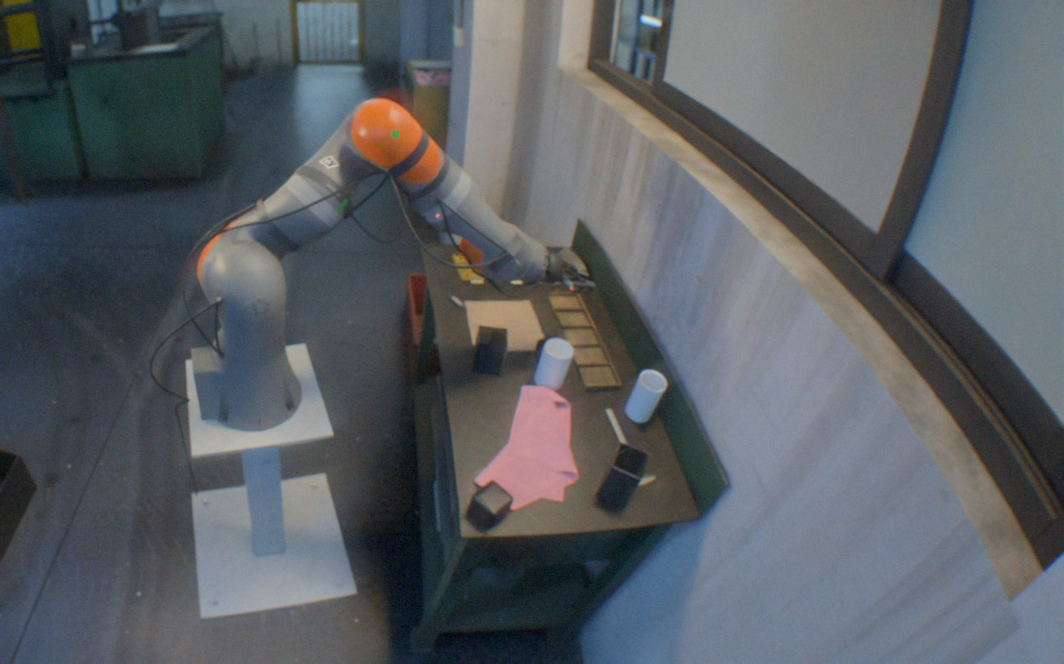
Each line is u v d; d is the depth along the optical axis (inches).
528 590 50.98
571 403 46.41
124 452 84.72
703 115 43.89
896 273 20.42
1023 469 7.30
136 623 59.51
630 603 41.28
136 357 104.68
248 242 44.88
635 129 51.32
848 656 13.48
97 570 66.34
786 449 25.10
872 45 20.61
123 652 55.96
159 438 87.00
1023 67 8.73
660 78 52.01
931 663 7.53
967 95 13.48
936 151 16.13
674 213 43.75
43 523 72.98
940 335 16.17
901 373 17.28
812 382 23.62
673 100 49.60
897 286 20.47
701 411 36.79
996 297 11.81
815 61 26.98
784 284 27.59
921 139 17.12
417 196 43.29
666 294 44.89
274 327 44.60
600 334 53.84
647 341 46.68
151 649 56.37
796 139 30.41
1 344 110.14
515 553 42.90
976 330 13.06
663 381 41.47
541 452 42.18
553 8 73.38
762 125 34.84
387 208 148.24
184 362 102.65
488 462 42.46
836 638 15.05
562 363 46.21
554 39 74.42
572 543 41.22
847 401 20.05
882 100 20.48
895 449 15.32
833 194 26.37
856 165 23.72
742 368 31.81
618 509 35.79
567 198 72.65
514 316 58.12
